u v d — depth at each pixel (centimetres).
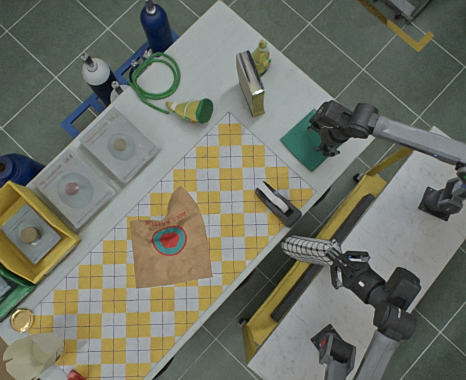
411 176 138.5
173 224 128.3
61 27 239.4
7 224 129.5
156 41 180.5
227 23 143.0
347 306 132.2
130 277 130.2
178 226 130.0
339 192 225.7
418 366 212.5
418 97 233.8
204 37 142.2
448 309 216.7
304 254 127.4
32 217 129.8
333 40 238.7
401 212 136.7
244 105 138.7
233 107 138.6
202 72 140.4
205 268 130.4
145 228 127.4
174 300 129.2
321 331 130.6
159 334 127.7
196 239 131.5
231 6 241.7
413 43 238.5
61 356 126.3
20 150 228.7
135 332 127.7
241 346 213.7
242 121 137.9
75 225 126.6
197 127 137.5
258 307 216.6
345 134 111.8
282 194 134.2
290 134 135.7
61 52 237.2
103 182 128.6
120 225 132.6
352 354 115.1
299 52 237.6
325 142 120.7
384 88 234.5
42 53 237.1
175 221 128.4
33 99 233.0
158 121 137.8
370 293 101.8
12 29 239.2
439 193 128.8
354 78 235.4
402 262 134.3
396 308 91.0
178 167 135.4
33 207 121.0
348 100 233.4
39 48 237.5
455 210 122.1
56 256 124.8
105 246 131.6
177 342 127.4
